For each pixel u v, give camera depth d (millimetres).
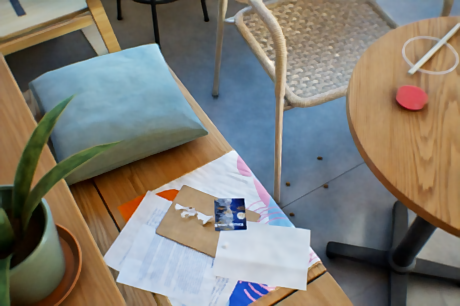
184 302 1040
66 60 2106
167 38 2193
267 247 1117
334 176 1753
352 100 963
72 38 2191
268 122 1903
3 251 506
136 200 1190
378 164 871
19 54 2128
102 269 588
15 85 770
